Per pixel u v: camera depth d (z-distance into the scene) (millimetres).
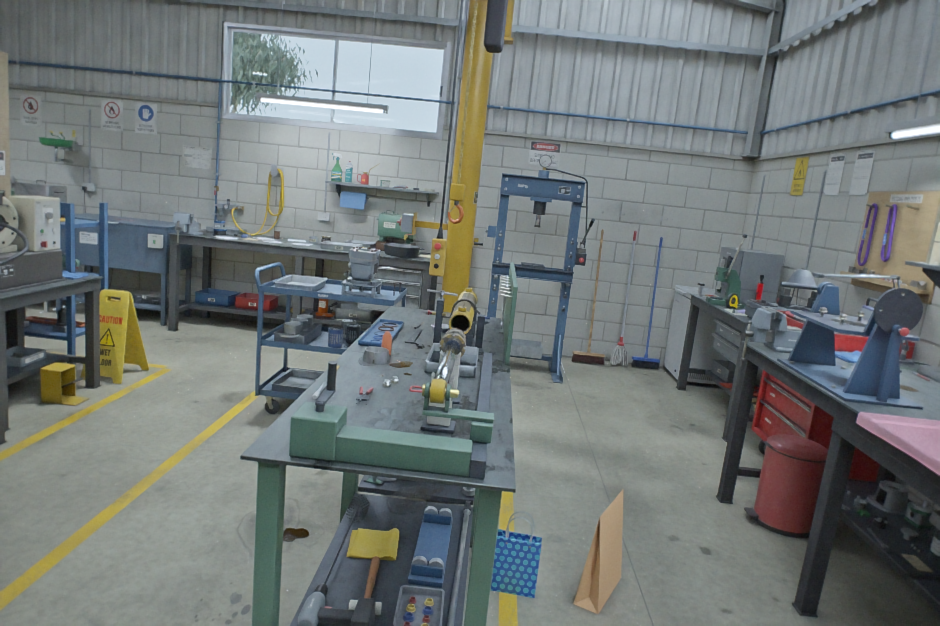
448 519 2519
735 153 5971
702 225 6102
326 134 6138
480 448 1663
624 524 3110
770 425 4068
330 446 1597
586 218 5582
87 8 6025
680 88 5894
